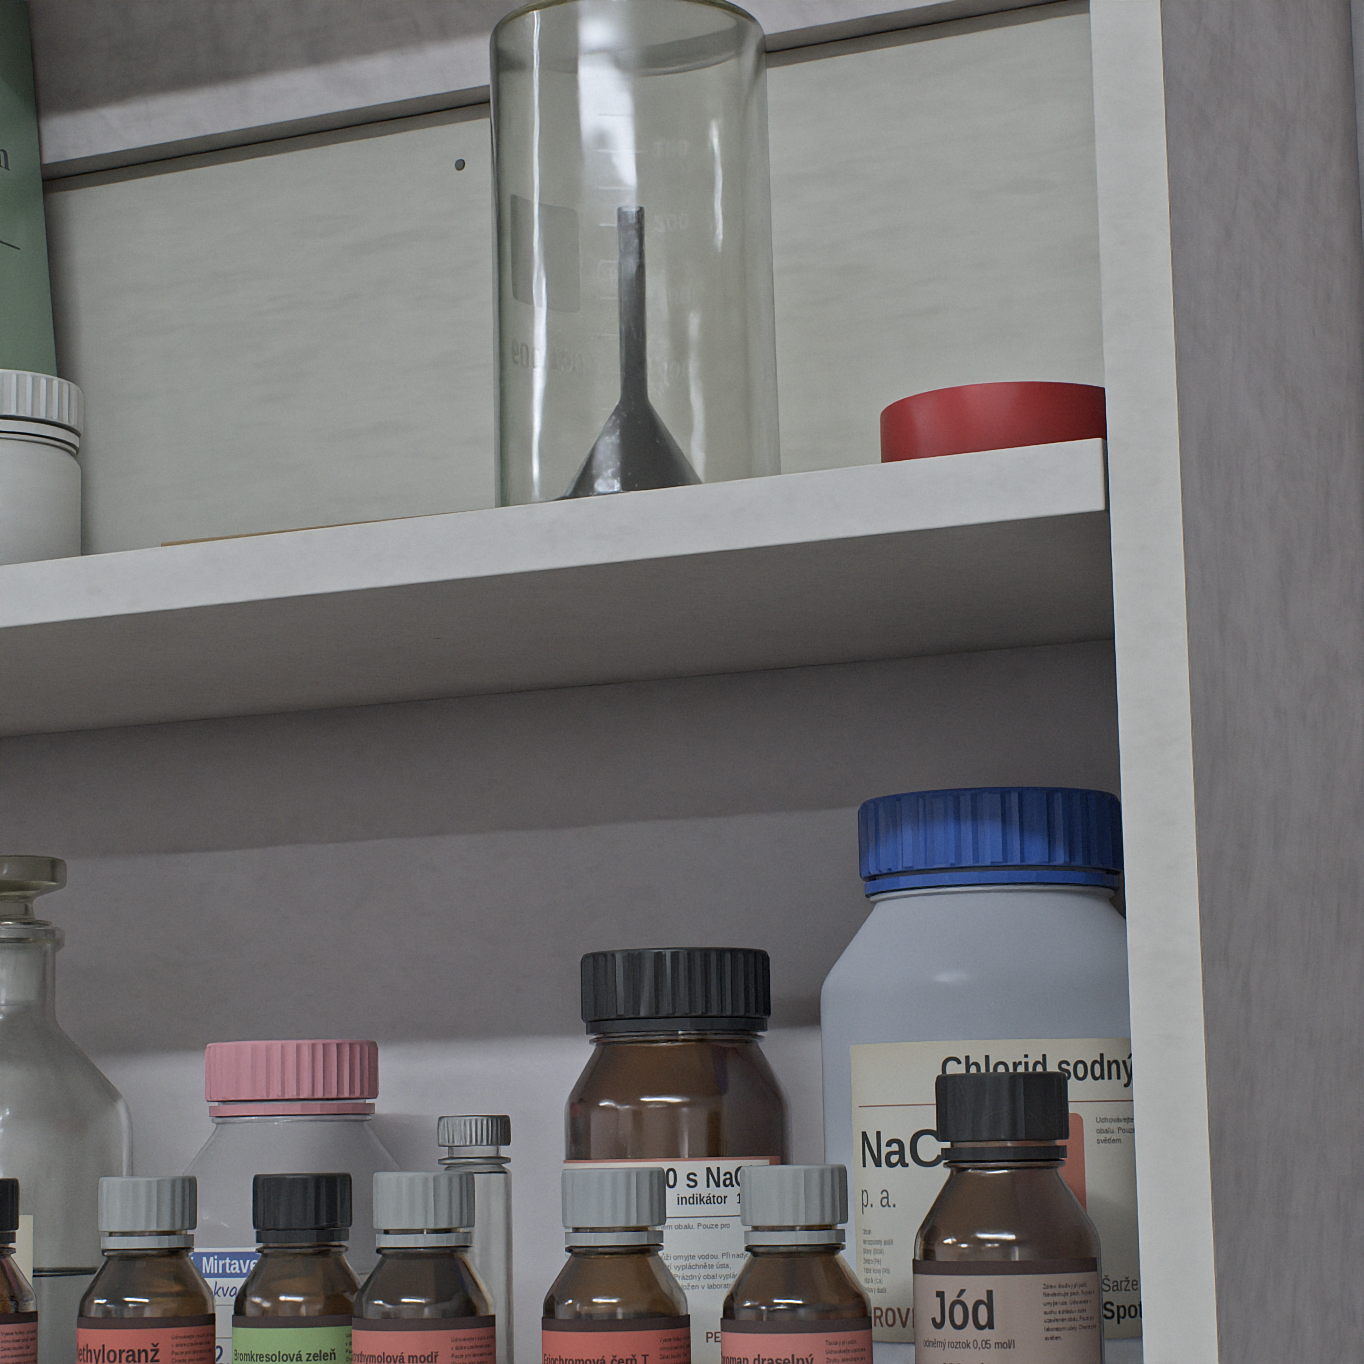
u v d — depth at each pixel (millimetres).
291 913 1093
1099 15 789
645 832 1039
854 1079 893
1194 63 806
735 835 1025
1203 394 789
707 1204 913
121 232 1153
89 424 1149
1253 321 838
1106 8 788
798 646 977
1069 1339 791
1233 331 819
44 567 908
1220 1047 758
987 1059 870
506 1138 949
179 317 1138
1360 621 918
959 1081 808
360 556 863
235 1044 992
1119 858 919
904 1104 875
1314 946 843
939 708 1000
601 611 905
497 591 869
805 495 809
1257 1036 787
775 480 813
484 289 1085
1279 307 863
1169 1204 746
